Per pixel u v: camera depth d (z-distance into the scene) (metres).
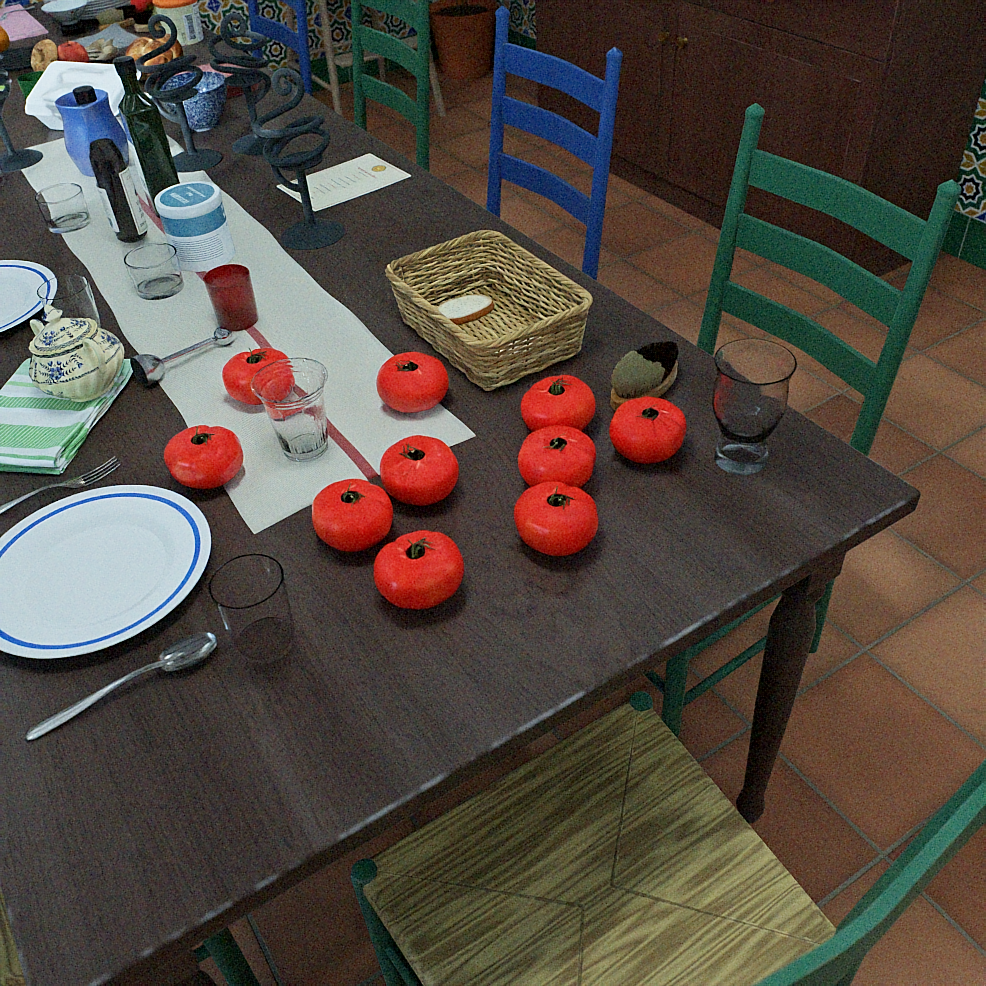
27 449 1.213
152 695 0.937
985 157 2.722
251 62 1.826
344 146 1.935
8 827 0.839
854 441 1.499
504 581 1.023
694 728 1.741
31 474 1.205
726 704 1.775
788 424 1.193
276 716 0.910
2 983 1.036
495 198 2.178
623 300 1.434
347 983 1.444
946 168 2.753
